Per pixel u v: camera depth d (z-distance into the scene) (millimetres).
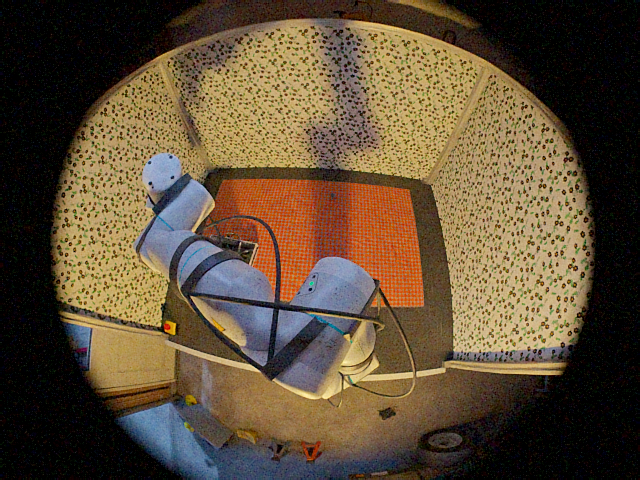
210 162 1357
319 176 1385
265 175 1390
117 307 600
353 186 1351
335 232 1202
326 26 527
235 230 1202
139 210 762
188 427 1078
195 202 376
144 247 302
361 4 657
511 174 573
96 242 490
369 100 894
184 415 1015
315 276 265
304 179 1372
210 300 223
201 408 1288
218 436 1051
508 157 573
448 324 973
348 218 1244
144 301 809
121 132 512
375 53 635
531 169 451
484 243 788
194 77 705
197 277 236
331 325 219
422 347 927
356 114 988
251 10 685
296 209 1266
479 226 832
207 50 574
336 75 776
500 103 526
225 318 216
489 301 704
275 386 1488
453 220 1086
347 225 1223
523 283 509
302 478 1032
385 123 1018
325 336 211
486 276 753
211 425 1142
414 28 752
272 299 264
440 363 881
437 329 964
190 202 368
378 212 1267
